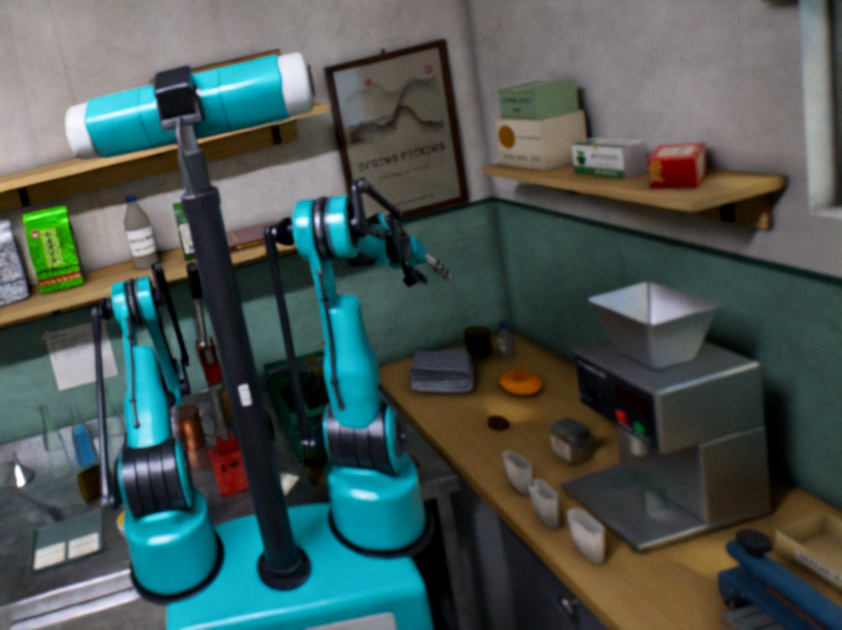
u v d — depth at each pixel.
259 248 1.664
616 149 1.273
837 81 1.024
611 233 1.513
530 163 1.520
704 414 1.098
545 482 1.356
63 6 1.741
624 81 1.370
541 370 1.771
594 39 1.423
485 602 1.587
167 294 1.263
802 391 1.146
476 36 1.852
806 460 1.170
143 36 1.776
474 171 1.946
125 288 1.204
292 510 1.052
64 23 1.748
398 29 1.853
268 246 0.898
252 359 0.865
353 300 0.944
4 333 1.859
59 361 1.889
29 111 1.773
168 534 0.925
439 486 1.403
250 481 0.896
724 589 1.000
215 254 0.825
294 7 1.810
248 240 1.697
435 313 2.003
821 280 1.068
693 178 1.119
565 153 1.467
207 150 1.829
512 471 1.345
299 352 1.972
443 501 1.447
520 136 1.530
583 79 1.484
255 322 1.941
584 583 1.104
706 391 1.091
